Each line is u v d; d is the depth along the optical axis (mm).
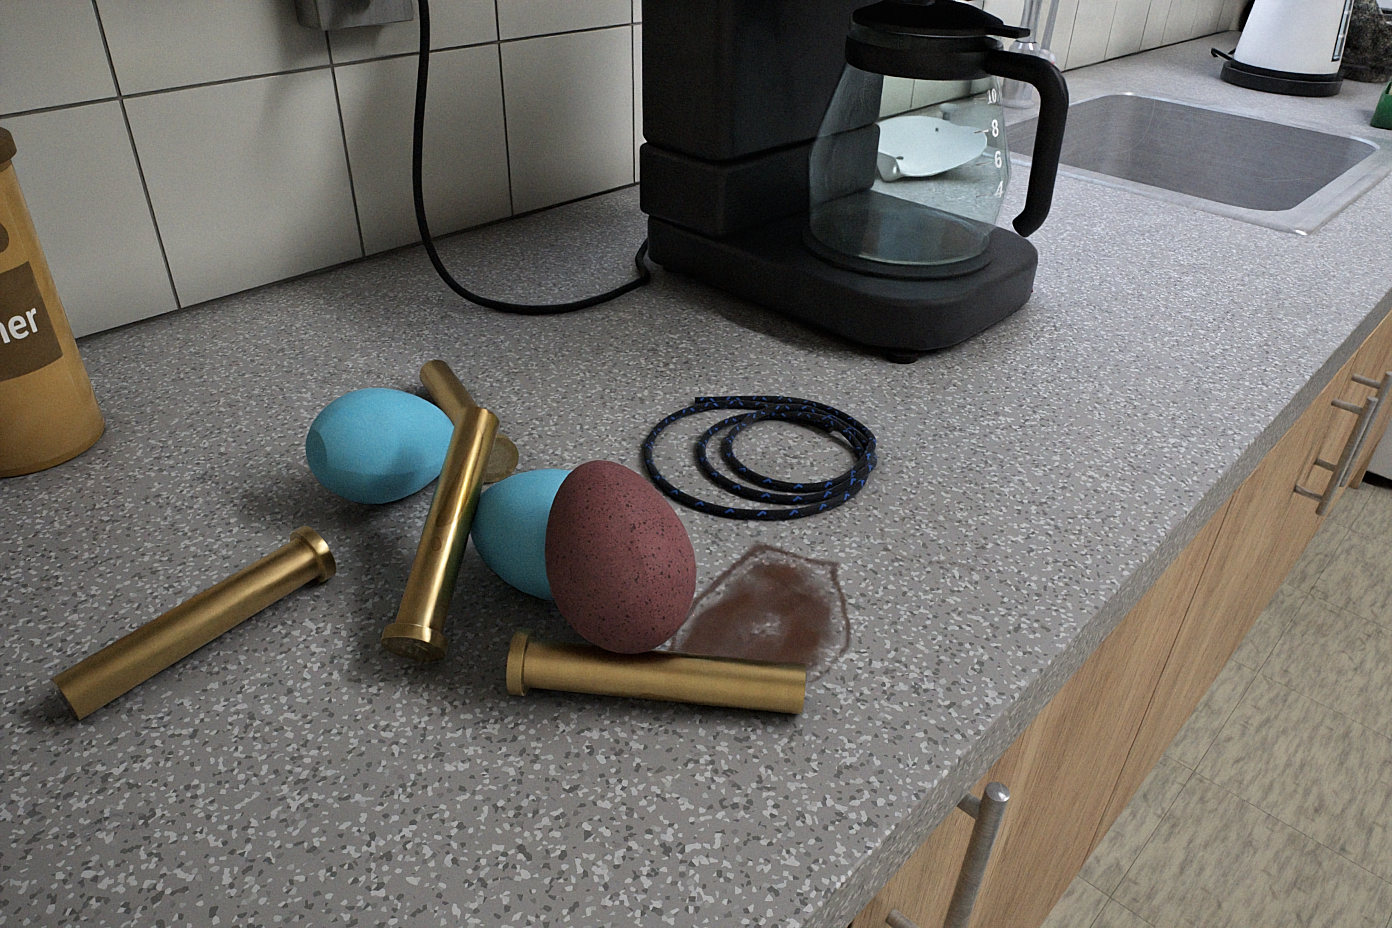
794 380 626
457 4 749
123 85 606
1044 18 1424
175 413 572
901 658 415
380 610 432
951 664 413
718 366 639
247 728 373
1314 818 1424
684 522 494
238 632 417
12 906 306
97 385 599
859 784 359
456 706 386
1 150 453
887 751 372
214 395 591
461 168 813
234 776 353
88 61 586
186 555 461
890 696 396
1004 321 712
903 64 604
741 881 324
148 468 522
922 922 631
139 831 332
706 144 680
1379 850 1377
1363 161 1133
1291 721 1587
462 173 816
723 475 531
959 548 481
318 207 735
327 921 307
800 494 517
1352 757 1523
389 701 387
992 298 668
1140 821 1417
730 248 706
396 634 385
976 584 458
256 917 307
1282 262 837
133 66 605
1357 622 1798
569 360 641
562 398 598
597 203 916
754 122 684
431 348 652
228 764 358
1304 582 1896
